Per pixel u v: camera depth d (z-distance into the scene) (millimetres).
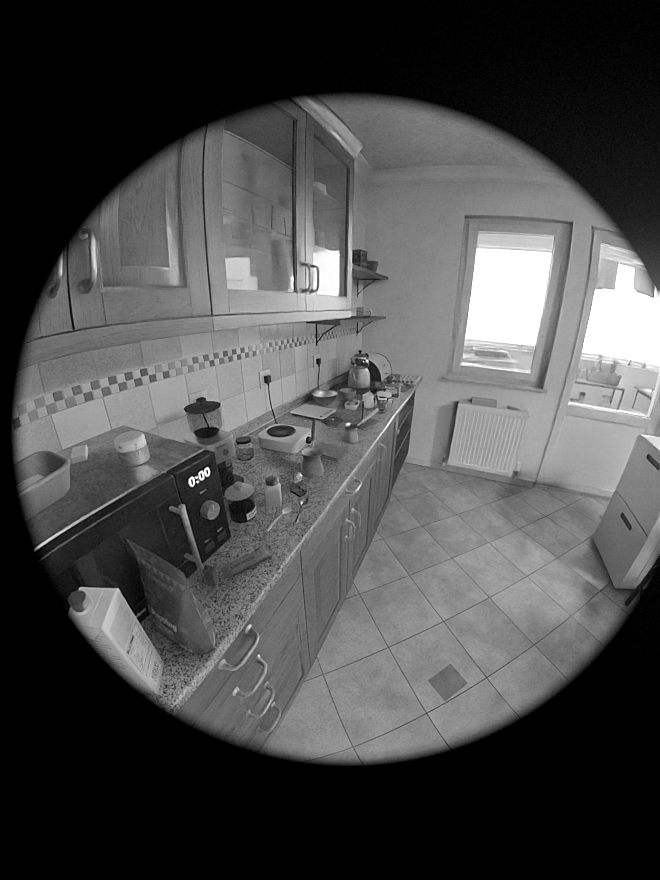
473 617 1453
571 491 2522
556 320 2122
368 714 1040
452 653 1280
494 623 1414
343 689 1135
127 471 557
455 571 1743
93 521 419
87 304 437
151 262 532
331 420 1500
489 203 1945
